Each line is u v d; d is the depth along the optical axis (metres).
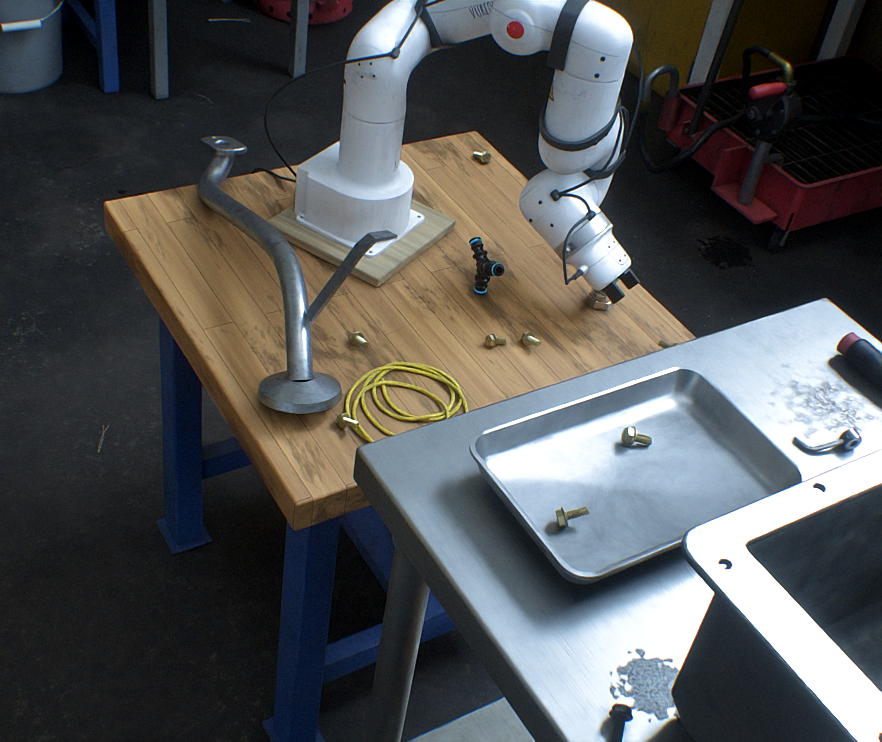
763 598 0.730
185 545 1.961
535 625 0.941
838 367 1.245
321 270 1.552
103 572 1.905
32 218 2.587
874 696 0.685
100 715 1.715
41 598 1.852
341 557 1.992
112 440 2.124
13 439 2.094
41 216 2.596
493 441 1.050
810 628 0.717
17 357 2.252
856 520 0.841
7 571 1.882
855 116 3.006
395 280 1.557
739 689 0.799
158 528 1.987
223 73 3.181
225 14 3.445
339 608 1.912
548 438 1.083
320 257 1.569
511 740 1.464
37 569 1.892
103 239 2.563
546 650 0.924
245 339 1.429
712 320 2.633
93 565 1.912
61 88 3.013
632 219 2.902
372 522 1.794
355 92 1.463
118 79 3.018
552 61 1.356
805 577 0.859
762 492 1.070
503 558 0.989
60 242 2.536
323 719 1.757
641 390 1.127
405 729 1.763
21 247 2.505
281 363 1.405
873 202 2.901
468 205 1.715
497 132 3.136
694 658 0.834
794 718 0.757
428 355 1.452
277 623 1.875
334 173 1.563
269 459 1.287
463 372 1.436
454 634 1.904
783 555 0.810
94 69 3.107
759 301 2.711
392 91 1.457
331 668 1.635
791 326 1.289
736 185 2.863
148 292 1.525
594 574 0.936
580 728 0.876
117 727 1.704
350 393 1.376
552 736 0.881
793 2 3.293
